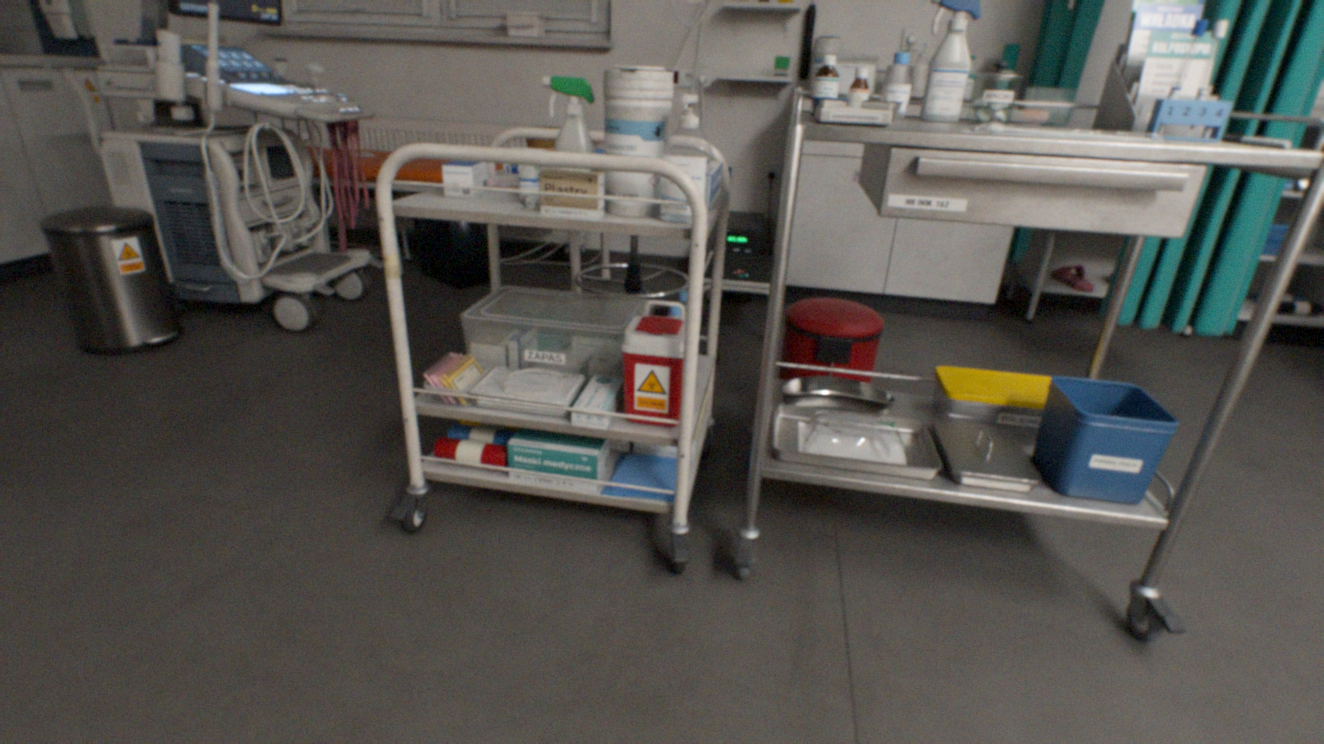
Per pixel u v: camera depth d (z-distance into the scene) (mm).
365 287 2762
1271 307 998
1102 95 1275
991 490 1231
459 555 1367
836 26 2922
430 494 1557
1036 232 3099
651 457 1482
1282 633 1262
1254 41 1774
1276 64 1757
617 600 1268
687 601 1274
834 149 2680
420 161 2876
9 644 1116
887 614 1264
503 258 3534
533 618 1218
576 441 1392
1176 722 1072
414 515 1399
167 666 1089
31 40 3063
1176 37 1146
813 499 1604
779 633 1210
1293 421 2113
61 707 1013
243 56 2362
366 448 1731
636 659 1142
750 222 3003
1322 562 1464
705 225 1091
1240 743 1041
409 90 3367
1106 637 1234
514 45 3193
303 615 1201
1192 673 1165
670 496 1356
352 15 3364
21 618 1168
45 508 1450
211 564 1312
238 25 3396
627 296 2211
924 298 2913
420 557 1356
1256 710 1099
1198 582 1386
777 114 3103
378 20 3351
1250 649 1222
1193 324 2075
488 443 1435
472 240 2965
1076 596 1332
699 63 3078
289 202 2572
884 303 2953
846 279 2872
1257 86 1808
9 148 2736
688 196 1073
